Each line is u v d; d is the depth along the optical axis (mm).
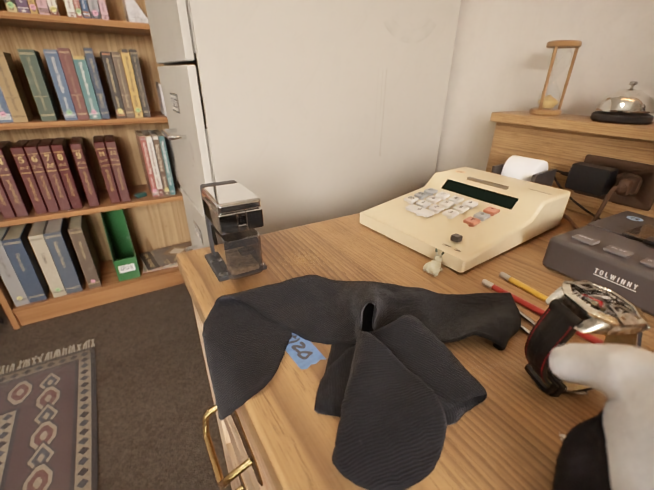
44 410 1072
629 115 538
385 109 833
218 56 597
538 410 251
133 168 1664
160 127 1659
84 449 965
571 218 603
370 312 347
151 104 1603
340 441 214
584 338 320
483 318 326
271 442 226
